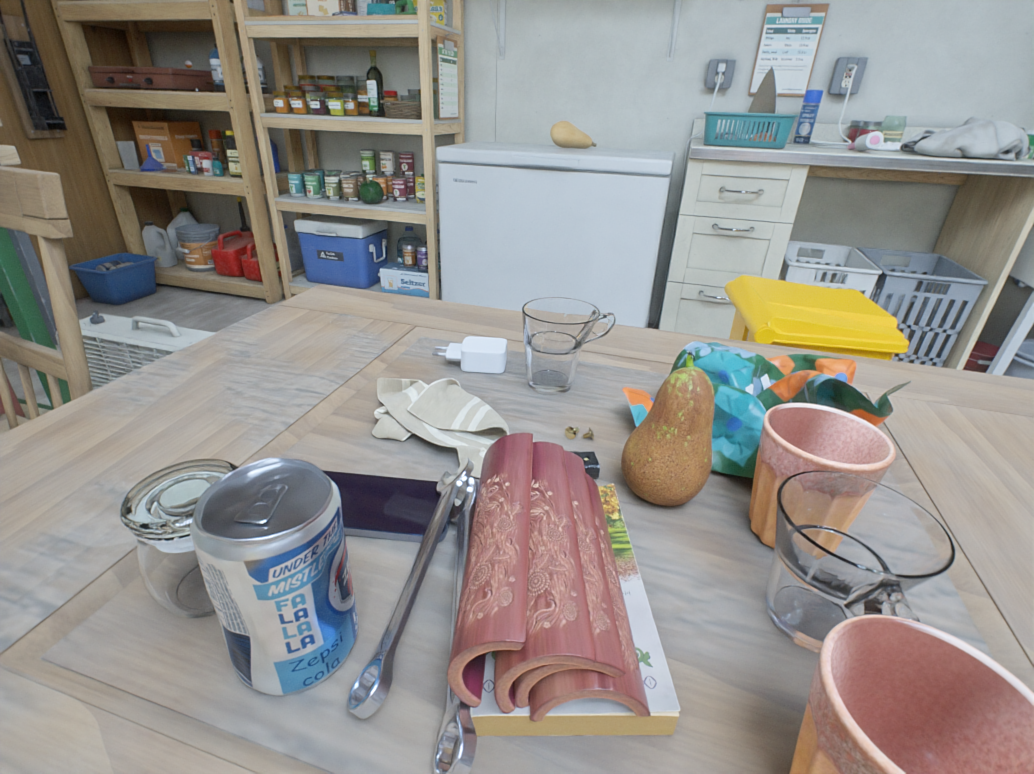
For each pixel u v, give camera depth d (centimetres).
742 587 36.6
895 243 233.8
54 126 262.6
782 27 211.6
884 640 23.4
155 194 322.4
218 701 28.7
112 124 291.7
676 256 208.2
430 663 31.0
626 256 213.1
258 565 24.1
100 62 280.6
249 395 56.1
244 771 24.9
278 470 29.0
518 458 36.2
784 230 193.1
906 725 24.2
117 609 33.6
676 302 216.1
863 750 18.8
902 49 205.1
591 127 249.2
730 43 219.9
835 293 139.3
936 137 173.7
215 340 68.3
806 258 232.1
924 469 47.8
